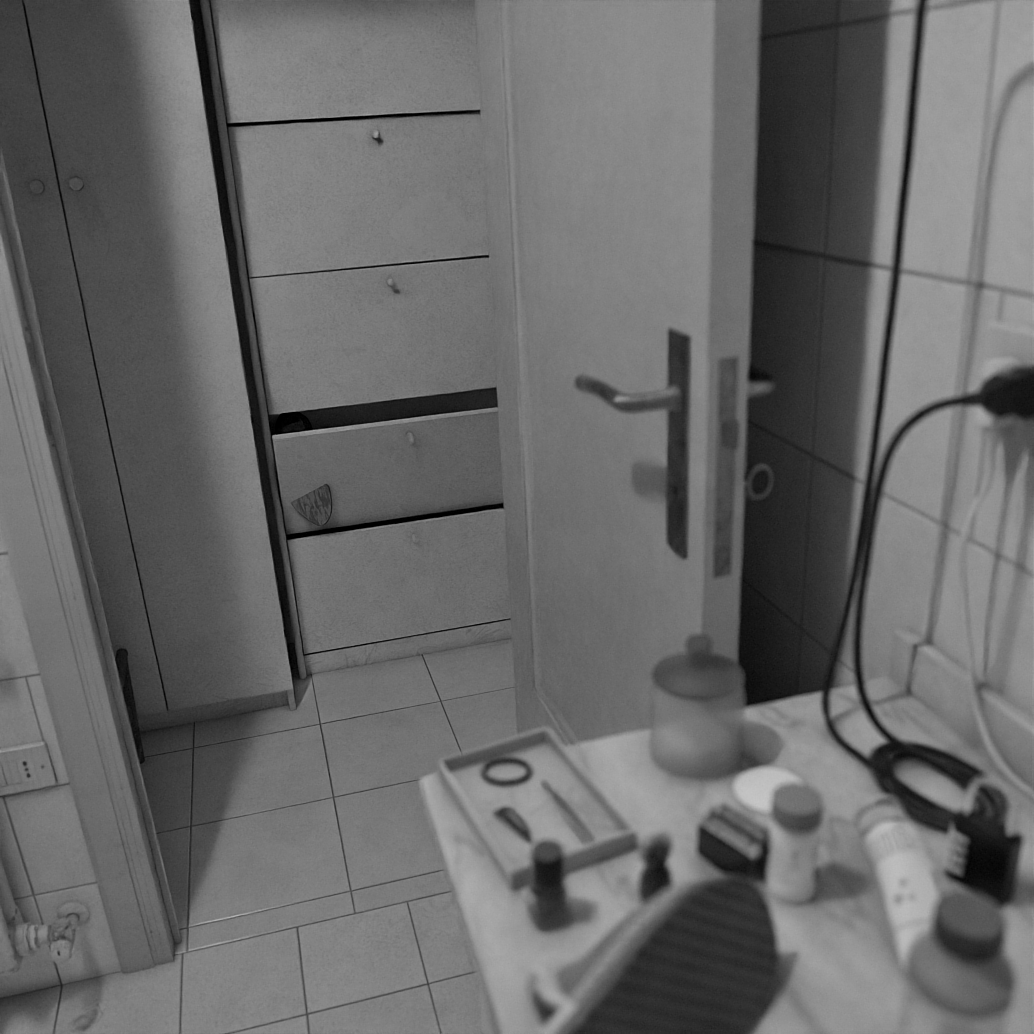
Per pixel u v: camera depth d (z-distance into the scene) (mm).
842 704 879
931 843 707
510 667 2643
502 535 2666
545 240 1234
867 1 825
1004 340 722
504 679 2587
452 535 2626
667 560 983
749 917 580
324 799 2157
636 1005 511
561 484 1327
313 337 2346
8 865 1593
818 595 1050
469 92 2250
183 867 1971
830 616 1032
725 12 737
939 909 487
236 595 2328
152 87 1915
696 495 896
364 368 2407
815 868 655
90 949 1690
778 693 1171
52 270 1979
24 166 1901
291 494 2447
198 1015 1630
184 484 2203
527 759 822
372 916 1824
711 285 812
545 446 1370
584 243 1106
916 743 807
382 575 2611
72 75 1870
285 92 2146
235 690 2412
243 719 2469
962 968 479
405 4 2149
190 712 2454
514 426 1457
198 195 2005
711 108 761
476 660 2687
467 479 2576
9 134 1875
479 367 2486
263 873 1945
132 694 2250
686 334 864
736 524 901
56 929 1552
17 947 1532
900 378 861
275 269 2264
